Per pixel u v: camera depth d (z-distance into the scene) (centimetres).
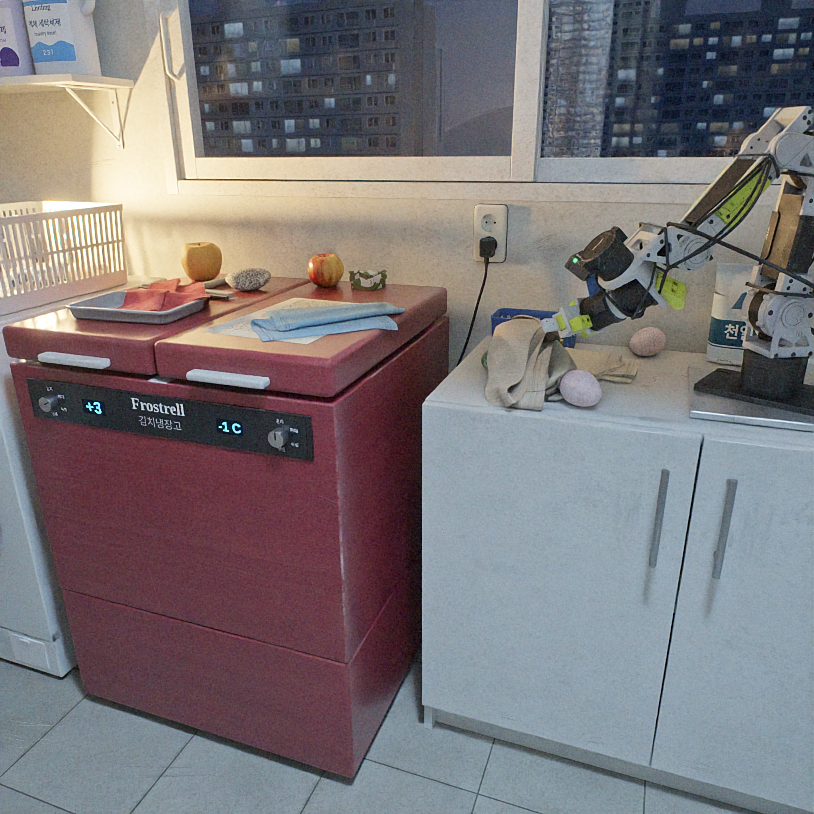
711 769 122.4
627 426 107.6
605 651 121.7
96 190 183.9
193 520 121.9
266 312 128.7
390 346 122.2
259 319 119.4
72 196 187.4
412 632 157.2
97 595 138.8
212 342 110.4
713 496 105.5
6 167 192.0
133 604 135.8
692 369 128.9
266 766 137.6
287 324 115.9
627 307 105.5
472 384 126.4
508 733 142.0
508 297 154.4
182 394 112.9
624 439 107.3
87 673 149.3
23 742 143.8
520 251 150.0
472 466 118.5
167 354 110.6
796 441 101.1
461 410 115.6
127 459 122.6
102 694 150.0
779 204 106.8
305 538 114.2
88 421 122.1
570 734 130.8
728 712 117.3
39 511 147.3
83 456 126.3
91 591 139.1
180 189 174.3
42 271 144.6
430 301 141.2
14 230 136.7
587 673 124.7
